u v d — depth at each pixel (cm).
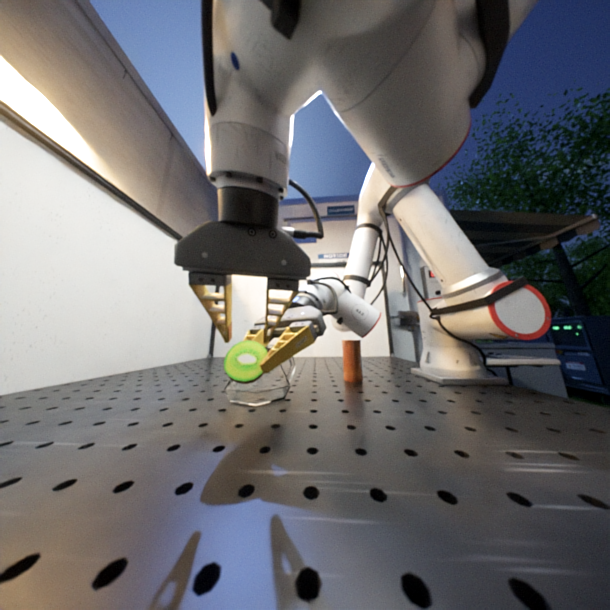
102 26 86.2
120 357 62.8
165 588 8.4
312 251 153.5
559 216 187.4
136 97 101.2
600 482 14.3
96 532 10.9
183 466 16.5
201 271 19.8
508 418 25.5
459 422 24.4
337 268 123.1
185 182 137.6
